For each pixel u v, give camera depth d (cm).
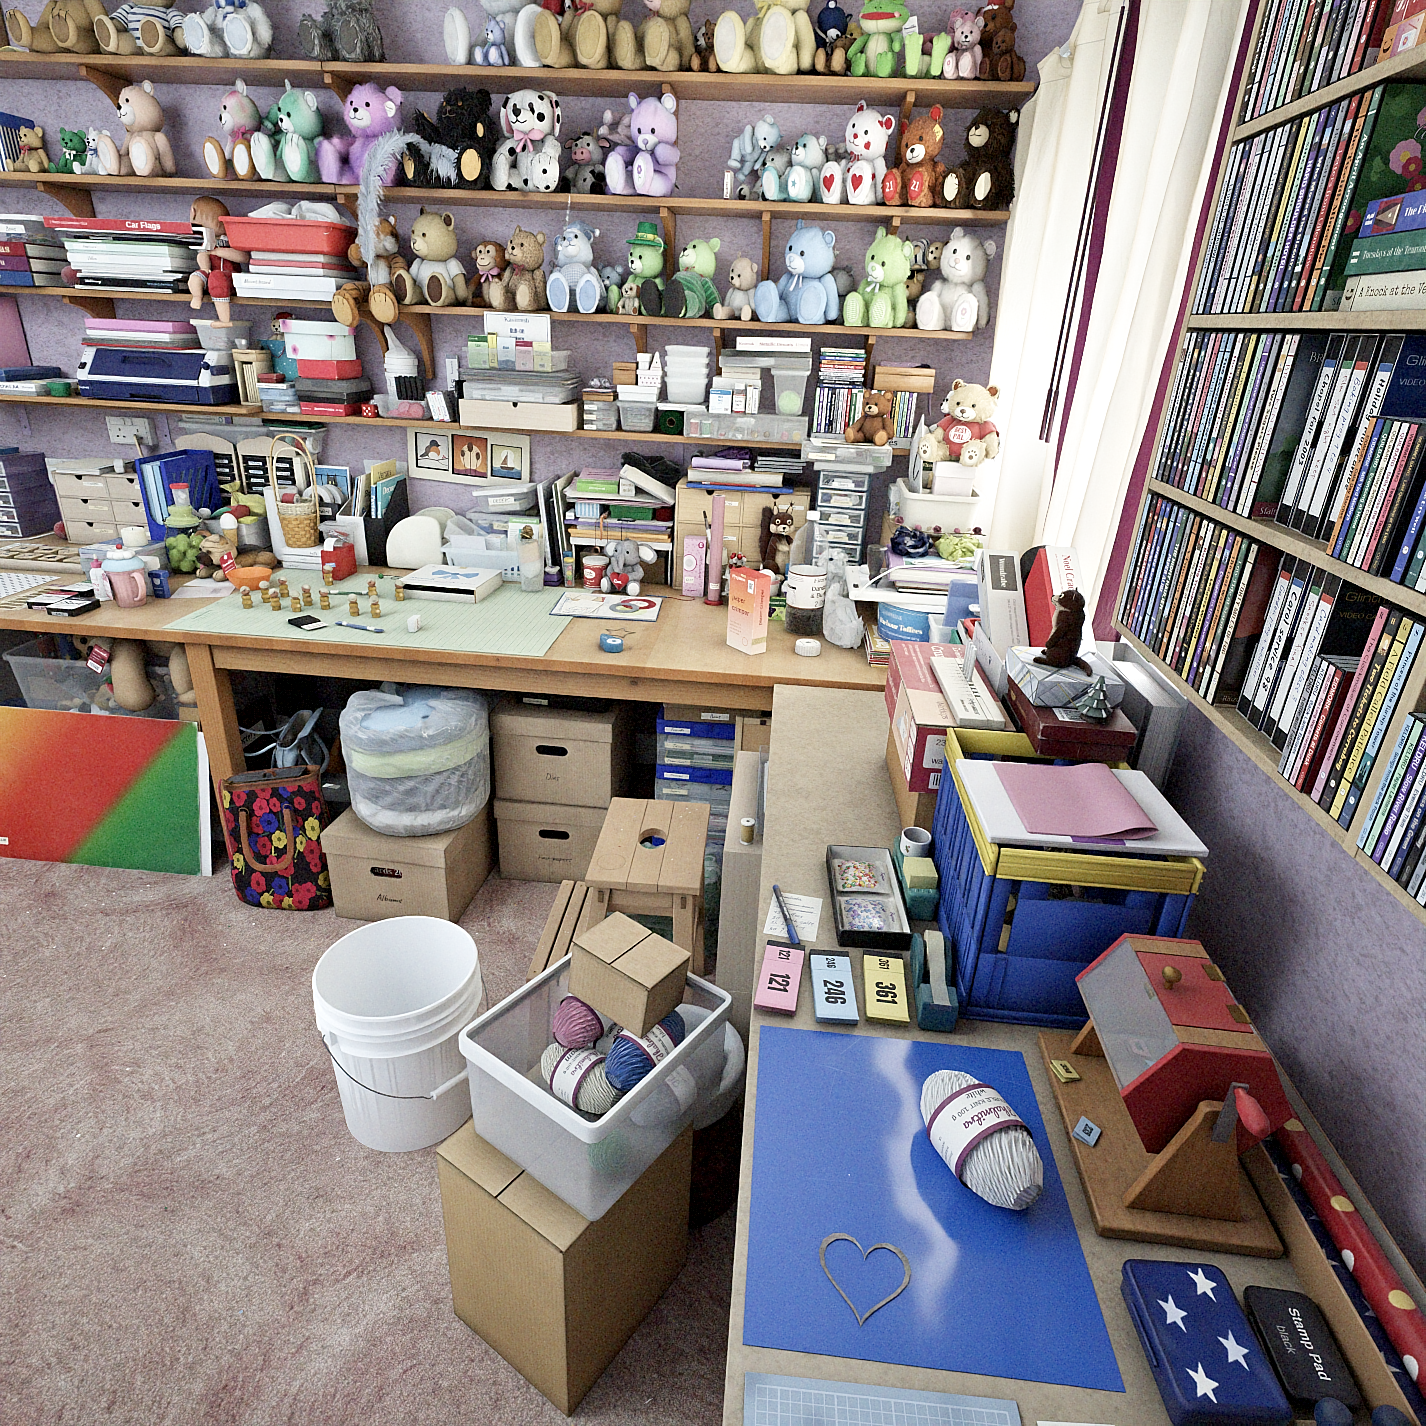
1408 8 80.4
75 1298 147.0
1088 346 159.4
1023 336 220.2
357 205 256.1
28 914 236.5
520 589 269.2
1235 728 98.2
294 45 251.2
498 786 248.9
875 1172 91.1
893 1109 98.5
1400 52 80.6
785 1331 76.3
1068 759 132.3
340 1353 141.1
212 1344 141.5
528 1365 136.3
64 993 210.5
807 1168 91.1
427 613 244.2
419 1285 151.4
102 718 250.3
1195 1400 69.6
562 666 217.4
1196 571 110.3
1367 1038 94.1
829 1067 103.7
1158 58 140.9
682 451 285.6
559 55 225.6
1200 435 111.9
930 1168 91.8
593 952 135.5
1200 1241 84.4
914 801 144.1
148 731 249.8
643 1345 144.2
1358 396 84.8
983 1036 109.5
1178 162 123.8
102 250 255.3
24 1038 197.4
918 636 218.3
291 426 283.5
